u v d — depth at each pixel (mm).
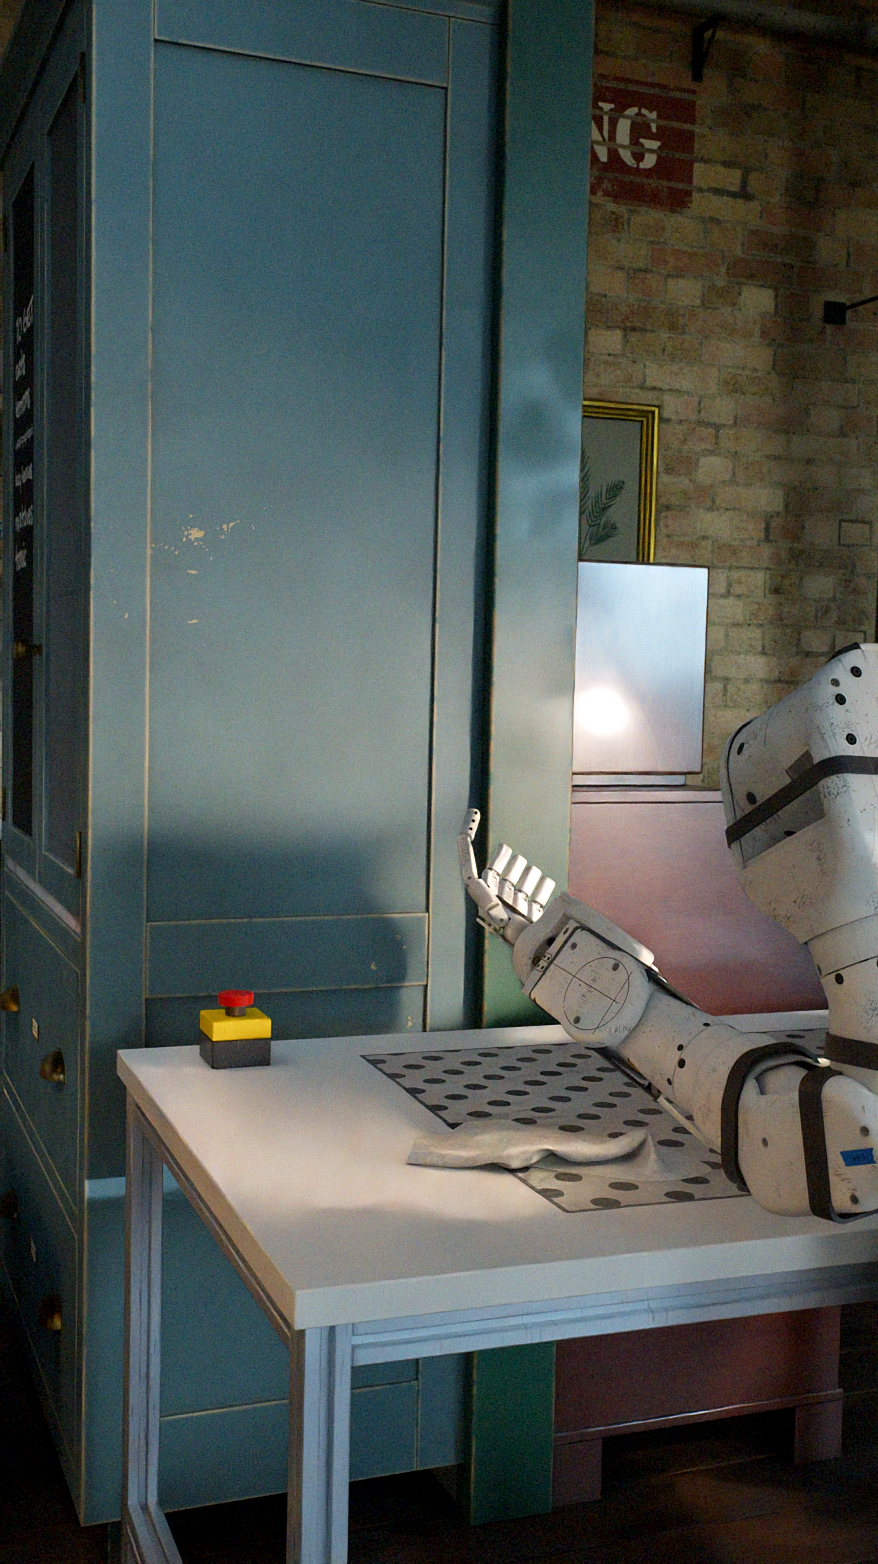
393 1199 1408
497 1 2187
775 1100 1162
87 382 2069
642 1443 2593
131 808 2101
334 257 2150
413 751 2243
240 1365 2219
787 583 4492
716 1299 1339
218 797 2149
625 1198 1423
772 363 4422
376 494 2196
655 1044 1303
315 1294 1200
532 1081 1826
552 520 2254
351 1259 1262
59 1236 2322
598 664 2385
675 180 4271
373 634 2209
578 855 2329
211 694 2135
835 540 4536
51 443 2419
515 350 2215
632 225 4243
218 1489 2214
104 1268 2134
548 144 2210
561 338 2238
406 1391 2304
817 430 4489
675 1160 1534
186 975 2144
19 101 2574
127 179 2041
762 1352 2507
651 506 4284
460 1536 2302
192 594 2116
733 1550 2284
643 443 4271
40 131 2436
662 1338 2440
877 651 1159
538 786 2276
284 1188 1431
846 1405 2748
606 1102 1744
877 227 4506
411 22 2157
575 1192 1436
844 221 4467
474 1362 2309
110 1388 2149
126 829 2101
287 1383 2246
